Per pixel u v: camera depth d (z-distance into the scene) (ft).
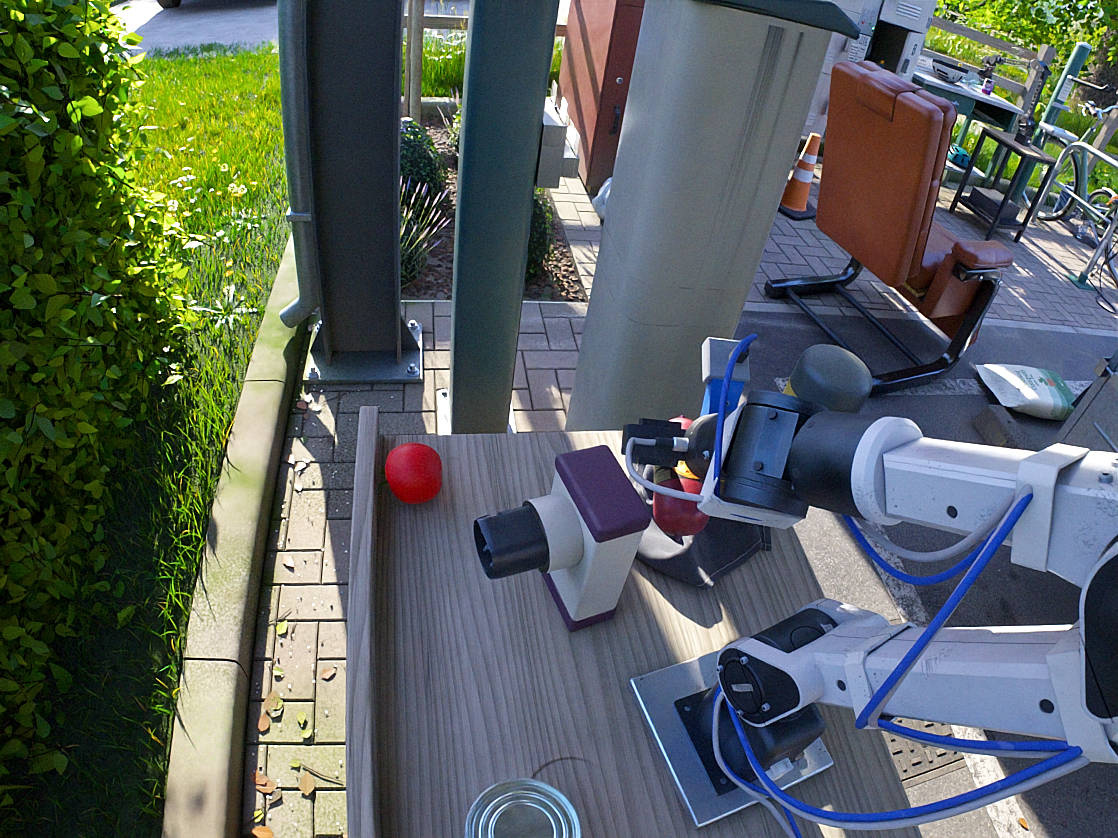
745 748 1.270
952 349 7.965
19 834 2.912
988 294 7.274
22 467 3.497
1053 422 7.937
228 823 3.274
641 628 1.950
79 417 4.034
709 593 2.072
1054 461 0.731
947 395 7.977
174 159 9.463
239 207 8.250
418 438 2.411
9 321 3.421
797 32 2.344
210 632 4.121
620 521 1.589
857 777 1.632
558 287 8.507
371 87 5.092
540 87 4.017
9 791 3.044
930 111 5.435
